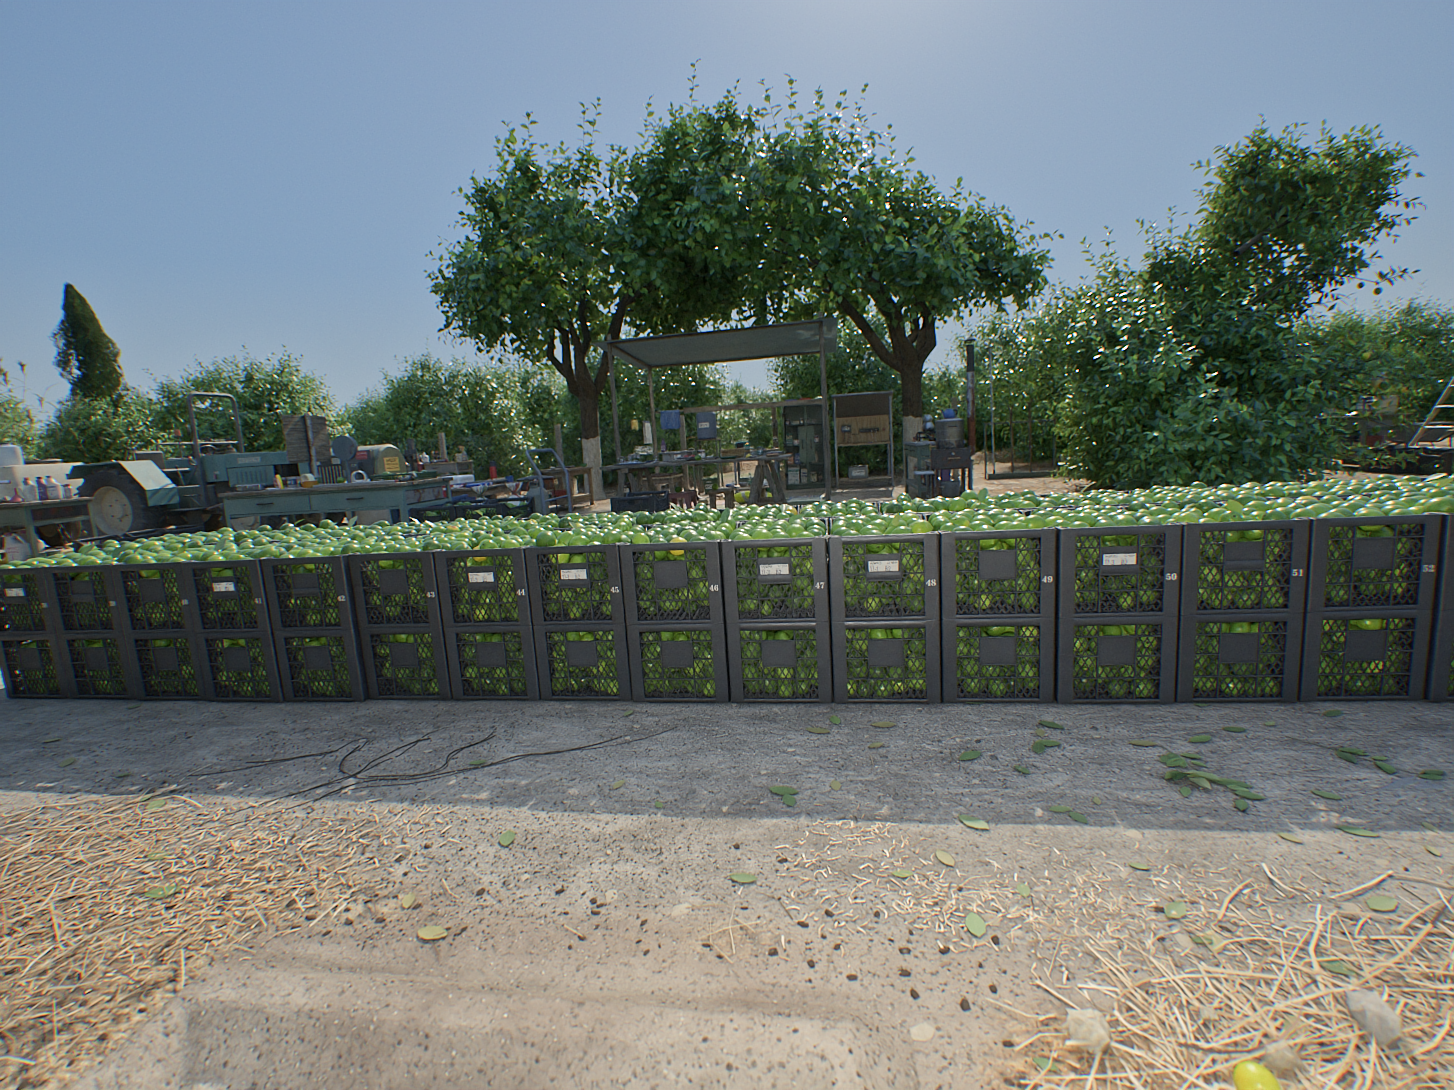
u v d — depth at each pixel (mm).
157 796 1941
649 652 2438
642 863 1505
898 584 2273
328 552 2665
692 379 16075
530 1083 922
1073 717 2099
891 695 2363
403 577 2539
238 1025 1018
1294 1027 977
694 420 16162
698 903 1359
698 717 2295
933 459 7255
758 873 1442
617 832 1634
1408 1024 964
